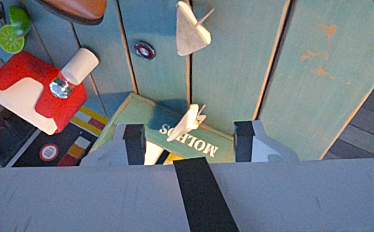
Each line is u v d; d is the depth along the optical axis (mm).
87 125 2505
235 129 185
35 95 660
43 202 131
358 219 119
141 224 121
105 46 524
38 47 652
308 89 377
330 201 126
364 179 135
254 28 349
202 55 425
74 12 351
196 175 136
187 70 467
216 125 541
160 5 393
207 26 381
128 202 130
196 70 455
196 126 528
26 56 691
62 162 2328
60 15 348
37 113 642
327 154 1787
